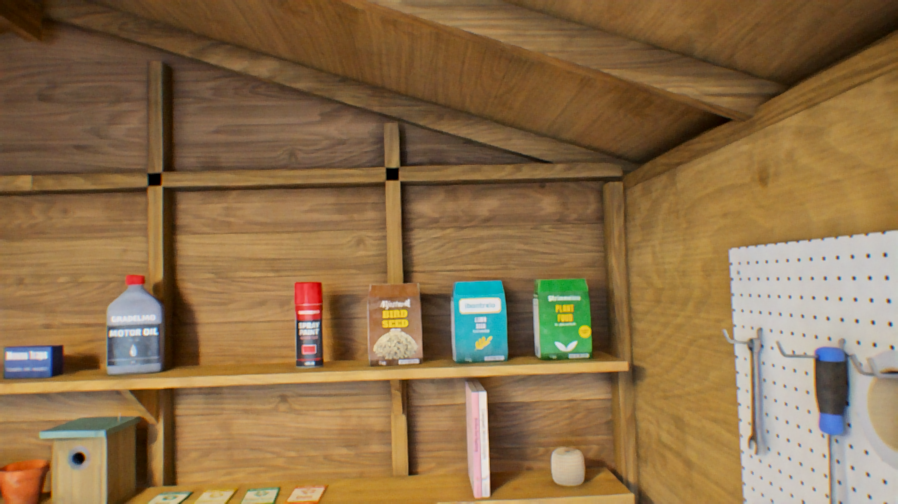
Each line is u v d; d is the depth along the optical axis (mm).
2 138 1580
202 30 1540
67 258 1571
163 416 1498
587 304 1421
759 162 950
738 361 986
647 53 960
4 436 1537
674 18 866
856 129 739
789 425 853
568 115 1392
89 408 1549
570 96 1273
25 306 1559
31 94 1590
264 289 1586
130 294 1389
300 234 1598
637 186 1477
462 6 953
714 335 1111
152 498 1398
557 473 1403
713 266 1107
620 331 1553
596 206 1634
